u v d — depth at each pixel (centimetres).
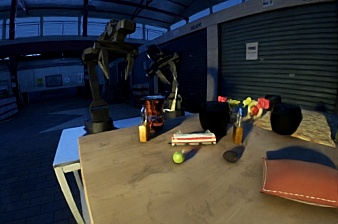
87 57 65.2
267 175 17.3
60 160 45.9
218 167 23.9
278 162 18.0
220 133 39.9
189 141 32.7
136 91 503.1
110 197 17.3
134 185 20.0
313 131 35.6
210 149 30.7
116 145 33.6
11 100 451.0
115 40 40.2
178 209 15.6
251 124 46.6
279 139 33.0
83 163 25.2
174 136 32.9
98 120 69.7
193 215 14.6
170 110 92.3
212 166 24.3
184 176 22.0
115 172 23.1
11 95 462.2
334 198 9.9
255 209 14.1
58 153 51.0
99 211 14.8
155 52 59.6
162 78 54.4
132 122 95.2
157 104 40.7
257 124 46.1
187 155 28.6
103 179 21.0
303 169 14.3
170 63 55.0
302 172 14.0
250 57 218.8
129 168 24.4
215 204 15.9
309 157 22.6
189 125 48.1
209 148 31.2
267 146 29.9
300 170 14.4
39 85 932.4
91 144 33.9
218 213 14.5
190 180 21.0
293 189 13.3
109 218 14.0
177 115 93.2
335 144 25.4
